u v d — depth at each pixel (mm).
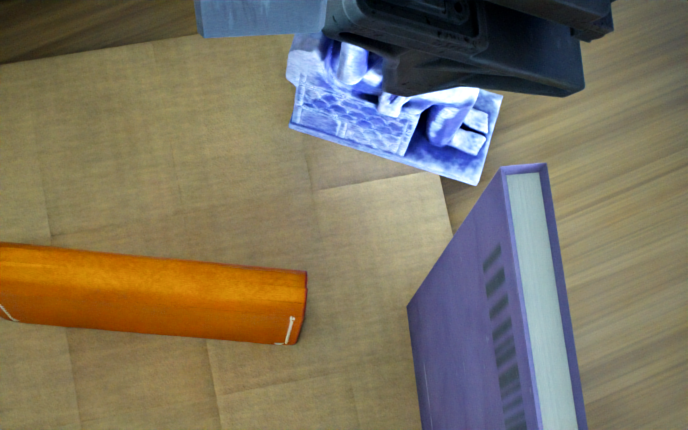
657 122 560
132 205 530
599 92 561
